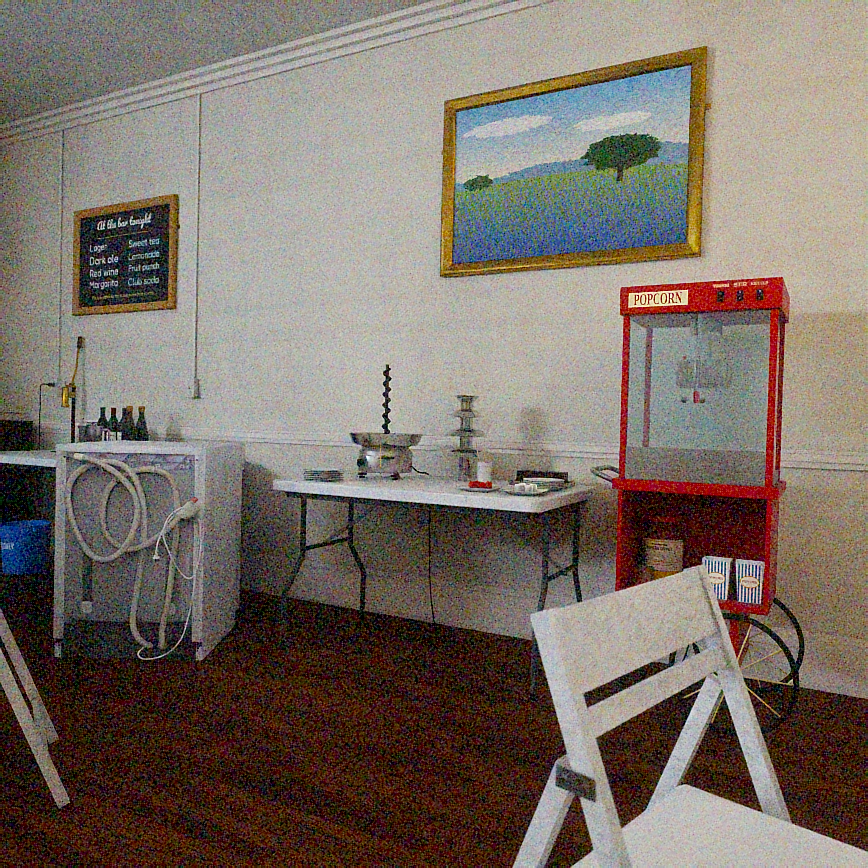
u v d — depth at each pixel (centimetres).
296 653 314.6
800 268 289.4
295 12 371.5
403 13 365.9
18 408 532.4
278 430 416.5
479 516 356.6
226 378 435.2
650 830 102.7
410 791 200.1
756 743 111.0
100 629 302.3
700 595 115.2
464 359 360.1
